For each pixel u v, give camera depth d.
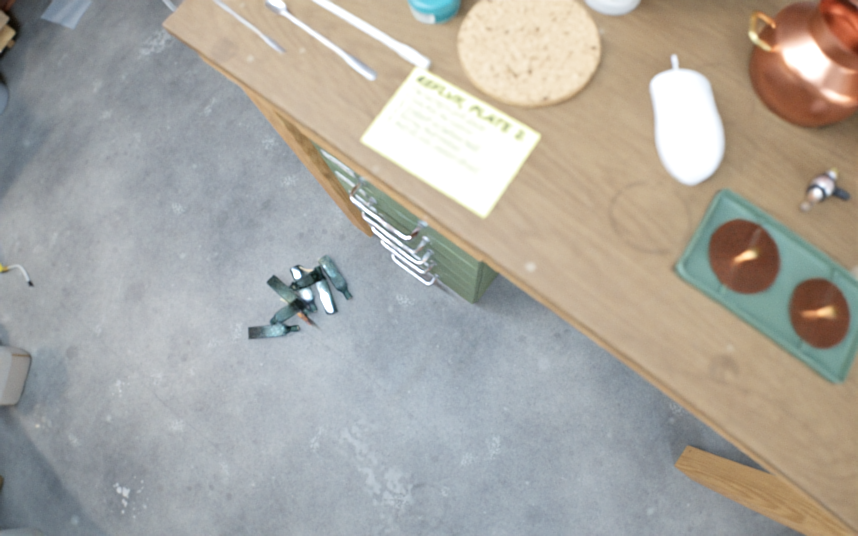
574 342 1.243
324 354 1.293
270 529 1.197
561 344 1.245
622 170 0.428
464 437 1.212
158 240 1.417
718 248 0.392
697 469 1.038
